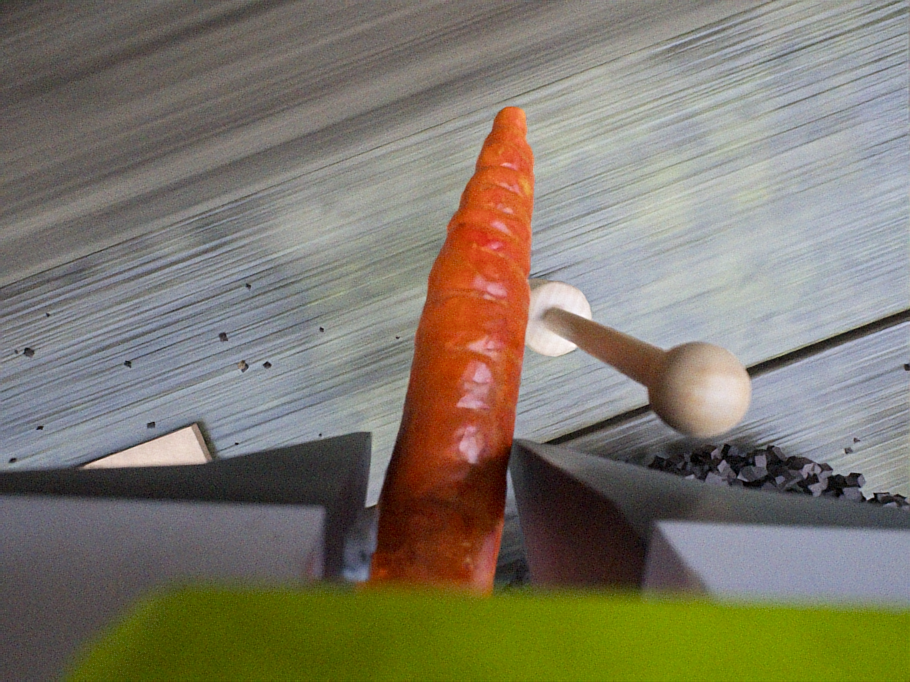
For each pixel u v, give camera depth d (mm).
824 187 176
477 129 170
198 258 172
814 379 184
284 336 176
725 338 181
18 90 69
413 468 93
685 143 173
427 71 118
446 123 170
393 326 176
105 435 177
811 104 173
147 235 170
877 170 176
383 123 146
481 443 95
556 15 113
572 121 171
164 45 71
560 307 151
